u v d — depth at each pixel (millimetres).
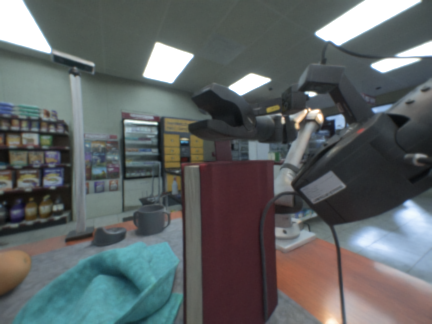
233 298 203
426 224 2666
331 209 209
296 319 255
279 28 2348
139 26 2271
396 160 193
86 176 3113
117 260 304
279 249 430
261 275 244
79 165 545
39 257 439
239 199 212
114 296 276
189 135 3884
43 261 421
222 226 191
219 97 301
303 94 290
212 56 2888
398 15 2310
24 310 275
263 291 240
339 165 198
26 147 2658
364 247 1984
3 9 2150
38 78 3020
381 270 369
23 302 311
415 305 295
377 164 192
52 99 3095
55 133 2974
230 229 200
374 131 191
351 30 2475
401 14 2300
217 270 186
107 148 3367
